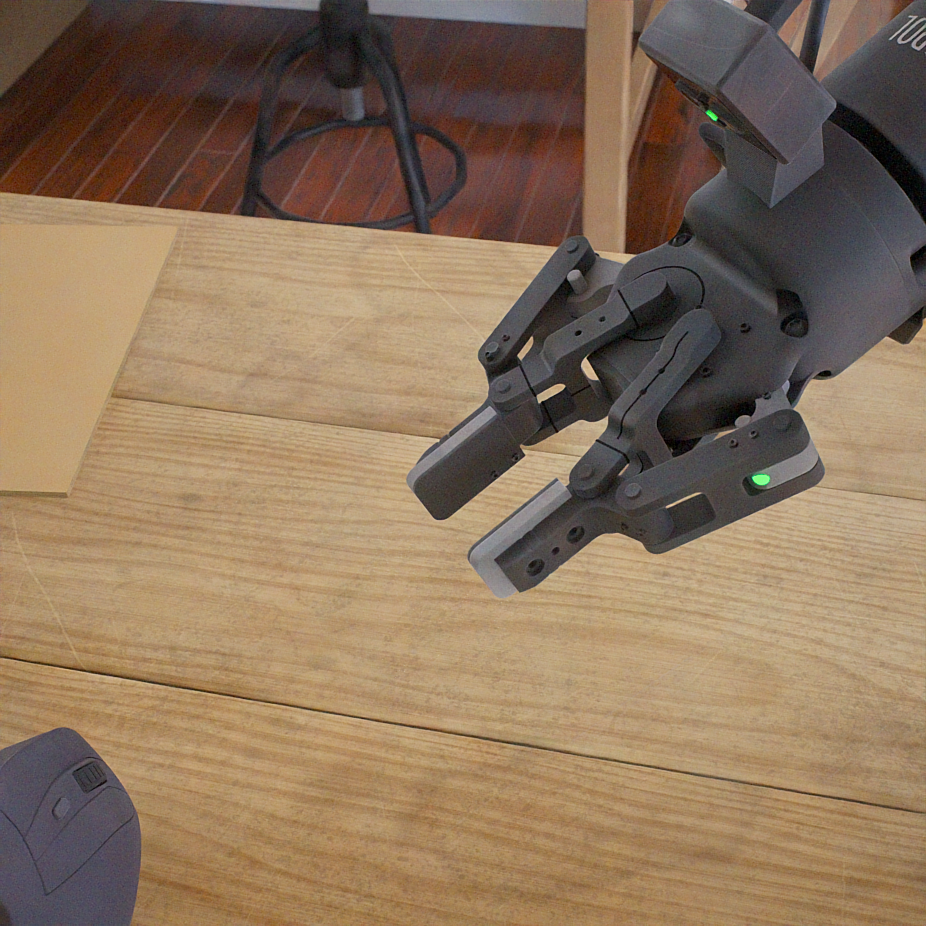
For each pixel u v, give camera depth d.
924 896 0.497
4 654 0.598
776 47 0.424
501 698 0.567
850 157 0.468
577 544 0.477
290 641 0.594
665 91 2.490
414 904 0.503
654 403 0.469
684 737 0.550
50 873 0.460
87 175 2.370
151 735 0.561
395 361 0.725
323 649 0.590
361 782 0.541
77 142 2.450
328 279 0.780
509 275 0.775
